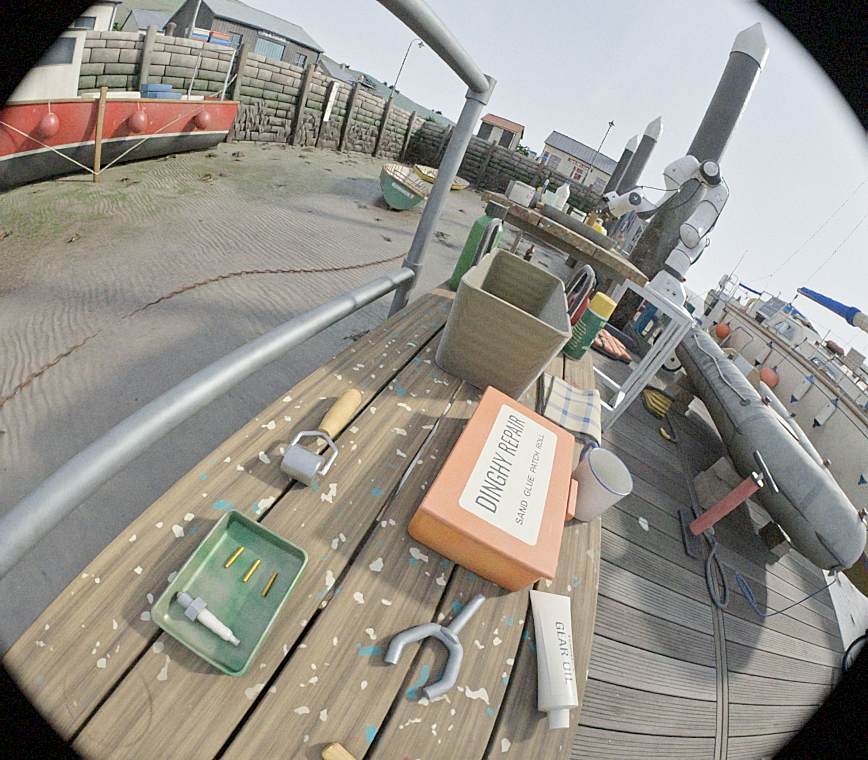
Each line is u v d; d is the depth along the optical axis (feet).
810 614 3.131
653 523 4.017
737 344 15.108
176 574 0.654
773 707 1.649
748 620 2.917
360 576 0.950
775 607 3.184
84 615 0.478
